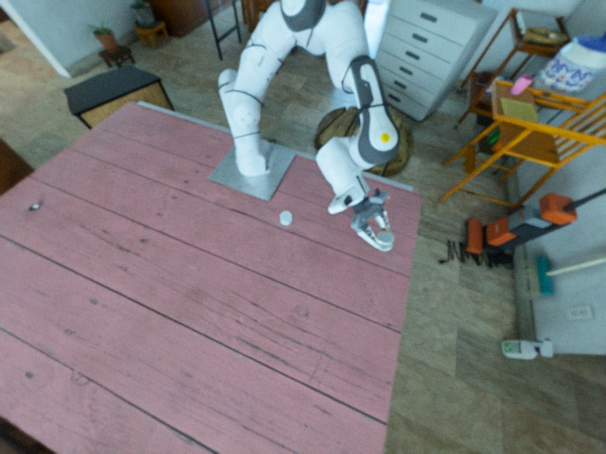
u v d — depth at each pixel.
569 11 2.020
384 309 0.780
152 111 1.262
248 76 0.681
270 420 0.623
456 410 1.221
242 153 0.938
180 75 2.729
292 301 0.782
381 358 0.707
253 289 0.797
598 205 1.257
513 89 1.386
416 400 1.237
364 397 0.656
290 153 1.119
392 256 0.879
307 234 0.914
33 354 0.679
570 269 1.246
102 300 0.761
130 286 0.787
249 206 0.971
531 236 1.409
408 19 1.988
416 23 1.960
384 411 0.642
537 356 1.365
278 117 2.401
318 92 2.657
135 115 1.240
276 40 0.631
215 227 0.914
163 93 1.575
